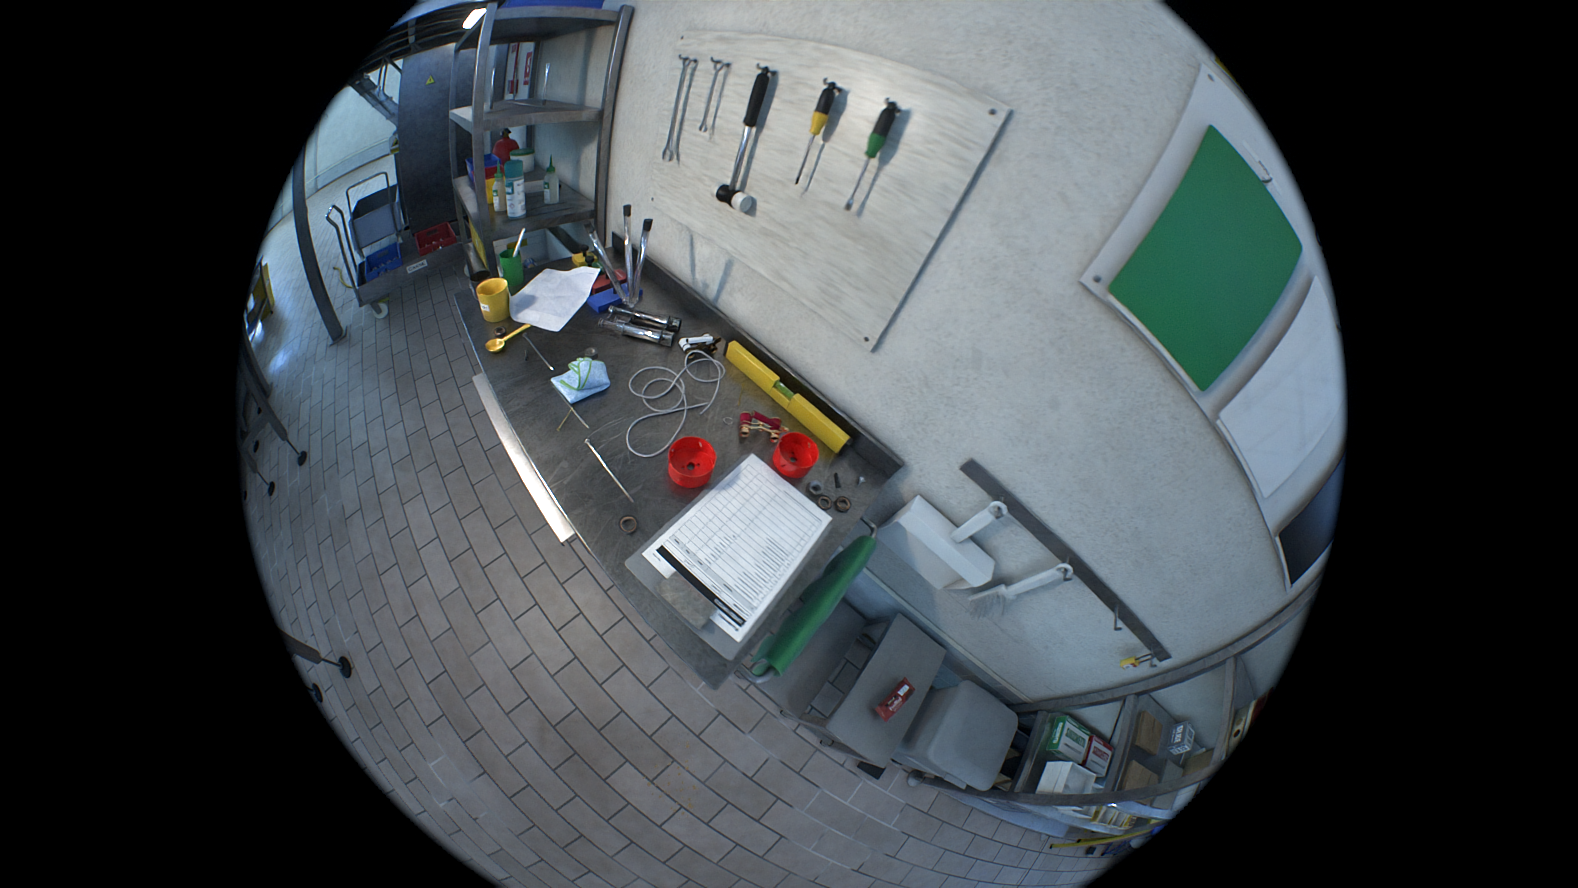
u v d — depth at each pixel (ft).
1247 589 0.884
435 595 2.731
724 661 1.452
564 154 3.495
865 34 1.217
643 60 2.060
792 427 2.589
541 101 2.866
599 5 1.579
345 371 3.559
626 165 2.862
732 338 2.781
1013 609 2.435
